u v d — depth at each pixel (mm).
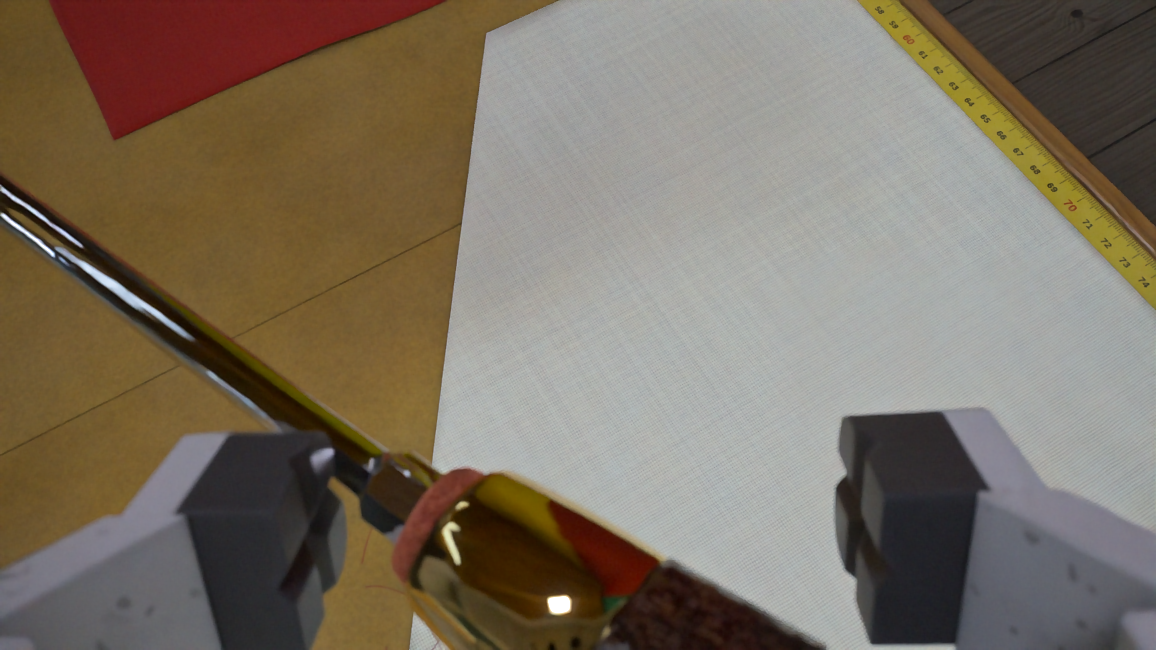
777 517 320
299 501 93
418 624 308
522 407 340
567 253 367
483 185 383
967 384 339
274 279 368
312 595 95
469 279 364
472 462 332
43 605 75
